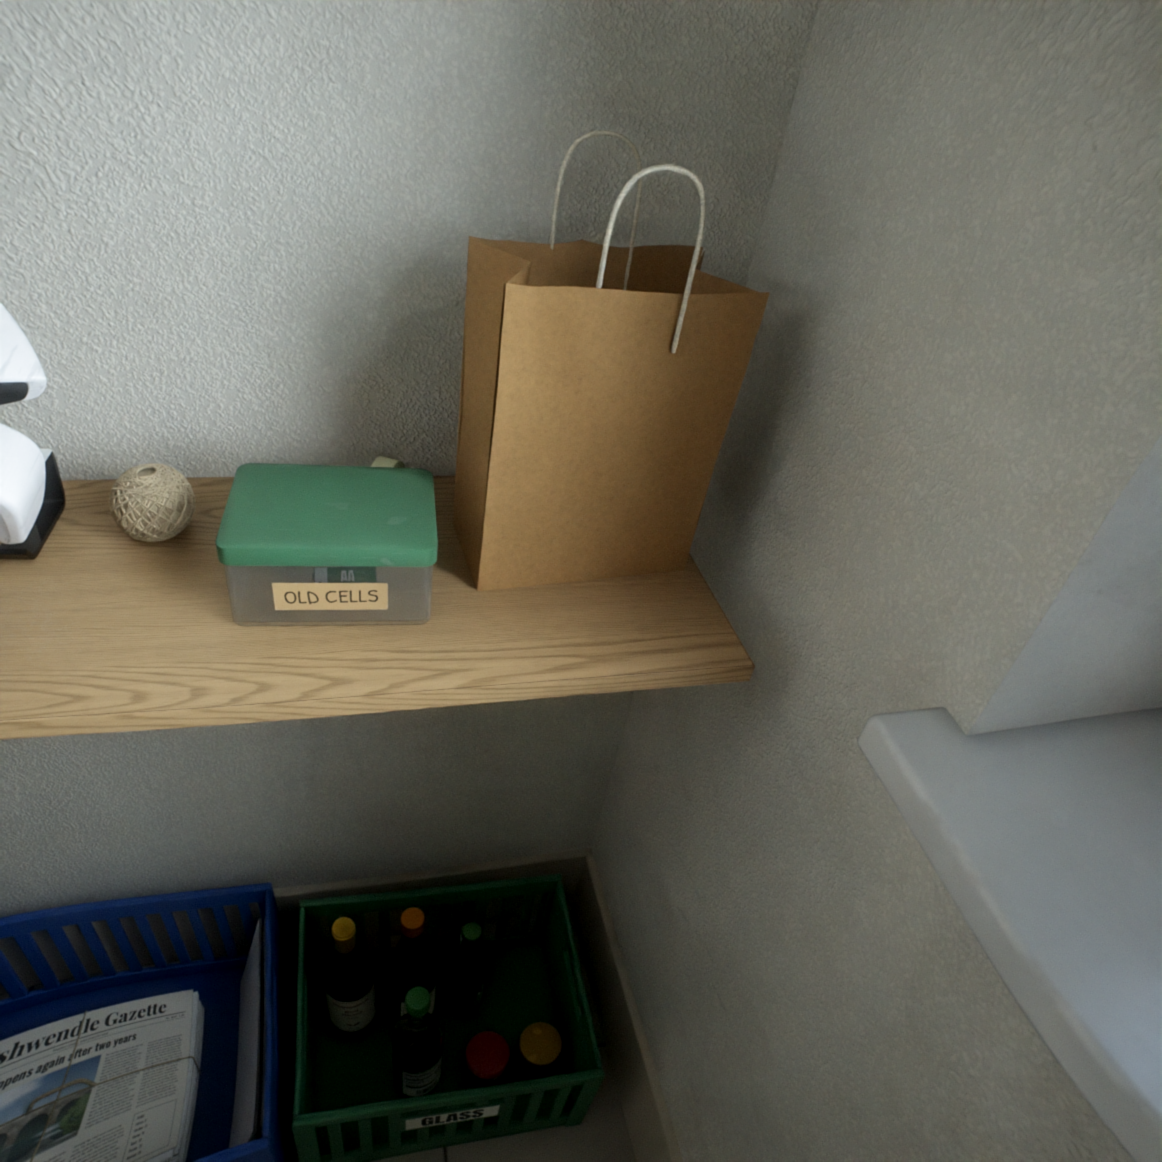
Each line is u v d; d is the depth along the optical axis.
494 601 0.661
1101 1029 0.359
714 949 0.878
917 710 0.513
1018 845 0.434
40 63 0.530
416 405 0.752
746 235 0.720
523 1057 1.124
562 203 0.665
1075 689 0.499
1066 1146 0.445
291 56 0.550
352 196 0.622
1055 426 0.421
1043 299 0.423
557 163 0.643
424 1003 0.973
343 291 0.669
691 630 0.668
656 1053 1.066
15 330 0.453
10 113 0.542
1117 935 0.397
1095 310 0.393
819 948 0.671
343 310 0.679
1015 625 0.457
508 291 0.508
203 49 0.537
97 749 0.934
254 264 0.637
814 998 0.678
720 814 0.853
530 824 1.252
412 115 0.594
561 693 0.608
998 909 0.400
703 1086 0.914
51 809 0.982
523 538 0.654
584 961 1.357
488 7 0.559
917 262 0.521
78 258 0.600
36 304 0.613
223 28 0.533
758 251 0.725
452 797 1.158
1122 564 0.423
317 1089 1.129
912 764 0.473
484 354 0.619
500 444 0.581
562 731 1.121
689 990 0.950
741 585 0.785
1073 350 0.406
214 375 0.687
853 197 0.582
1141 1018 0.367
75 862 1.059
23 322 0.619
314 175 0.605
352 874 1.225
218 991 1.216
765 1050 0.766
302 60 0.553
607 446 0.617
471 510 0.687
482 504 0.671
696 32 0.600
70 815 0.997
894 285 0.546
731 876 0.832
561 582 0.694
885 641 0.576
